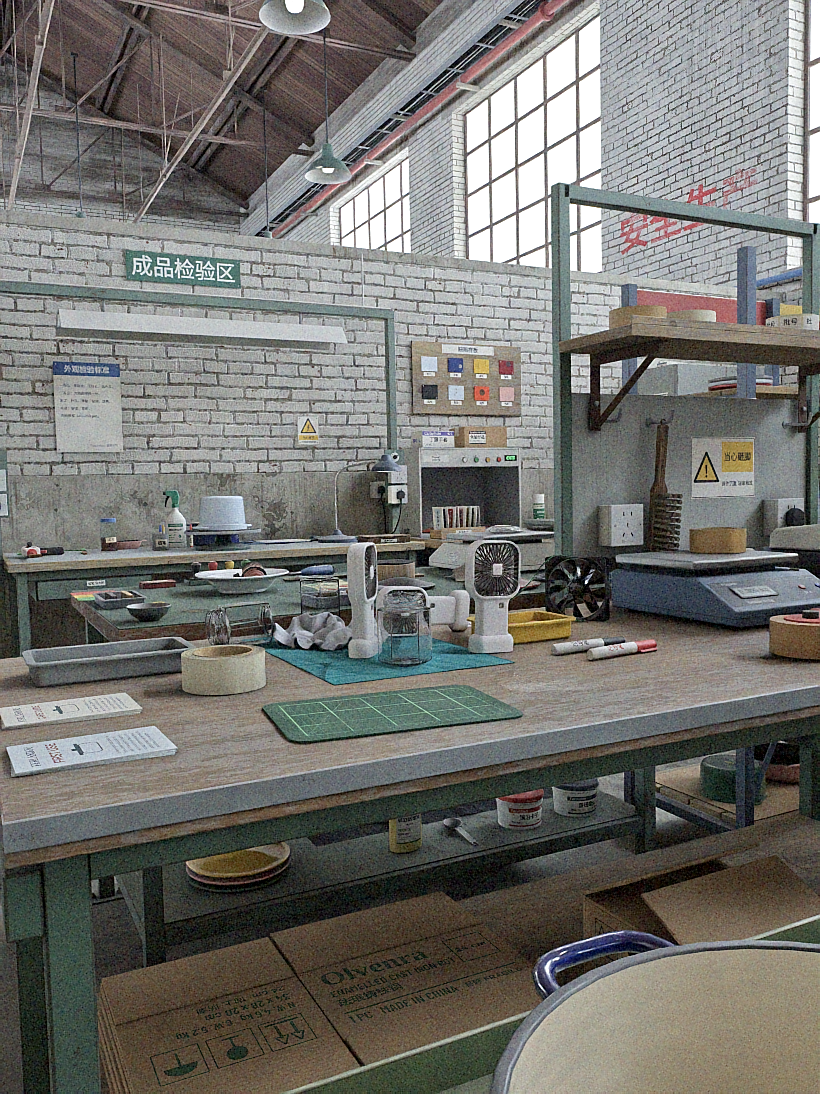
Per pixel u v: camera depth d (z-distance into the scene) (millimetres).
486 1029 477
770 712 1104
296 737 944
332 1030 1213
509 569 1427
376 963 1382
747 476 2121
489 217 9857
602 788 3294
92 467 4307
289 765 858
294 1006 1271
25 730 1007
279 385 4698
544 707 1058
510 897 1836
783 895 1386
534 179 9120
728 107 6633
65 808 754
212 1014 1256
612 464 1942
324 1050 1166
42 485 4209
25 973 1429
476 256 10180
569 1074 352
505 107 9517
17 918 771
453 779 911
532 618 1608
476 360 5193
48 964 786
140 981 1341
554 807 2464
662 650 1399
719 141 6725
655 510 1959
